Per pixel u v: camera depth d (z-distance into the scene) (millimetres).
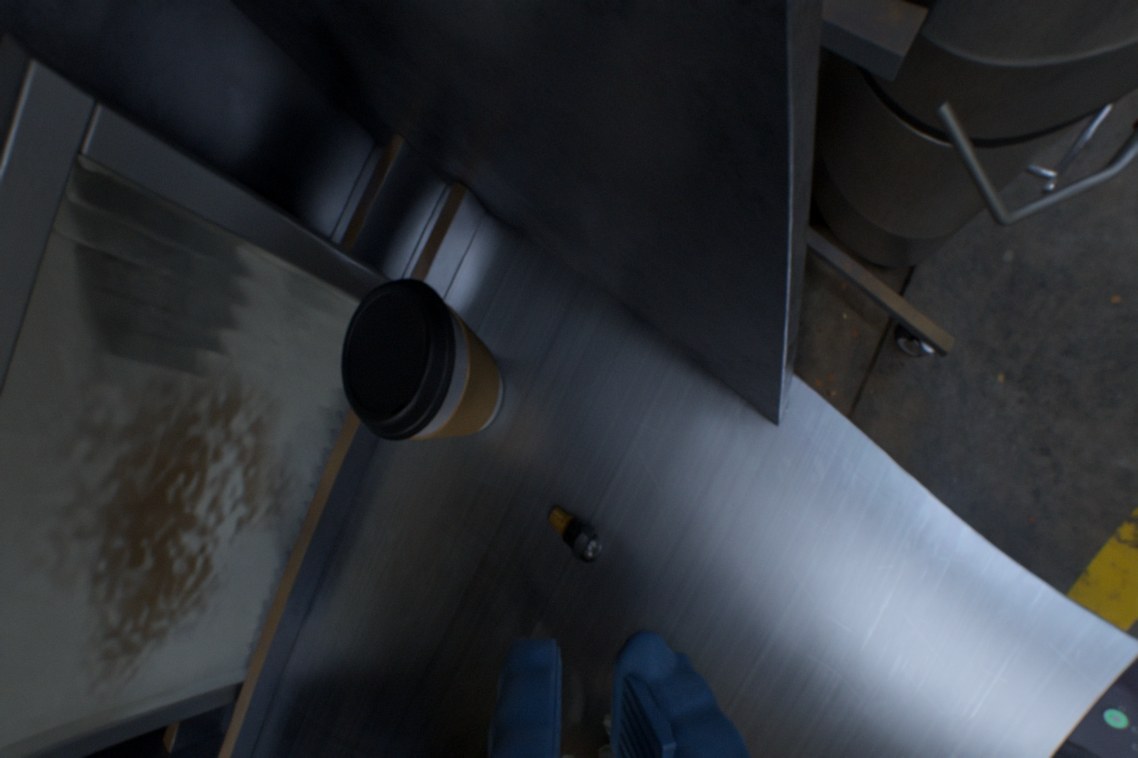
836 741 259
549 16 99
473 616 346
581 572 322
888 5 484
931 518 248
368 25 168
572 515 326
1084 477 849
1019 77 476
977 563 237
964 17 459
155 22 227
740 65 73
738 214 118
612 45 94
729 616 288
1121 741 681
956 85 512
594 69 107
